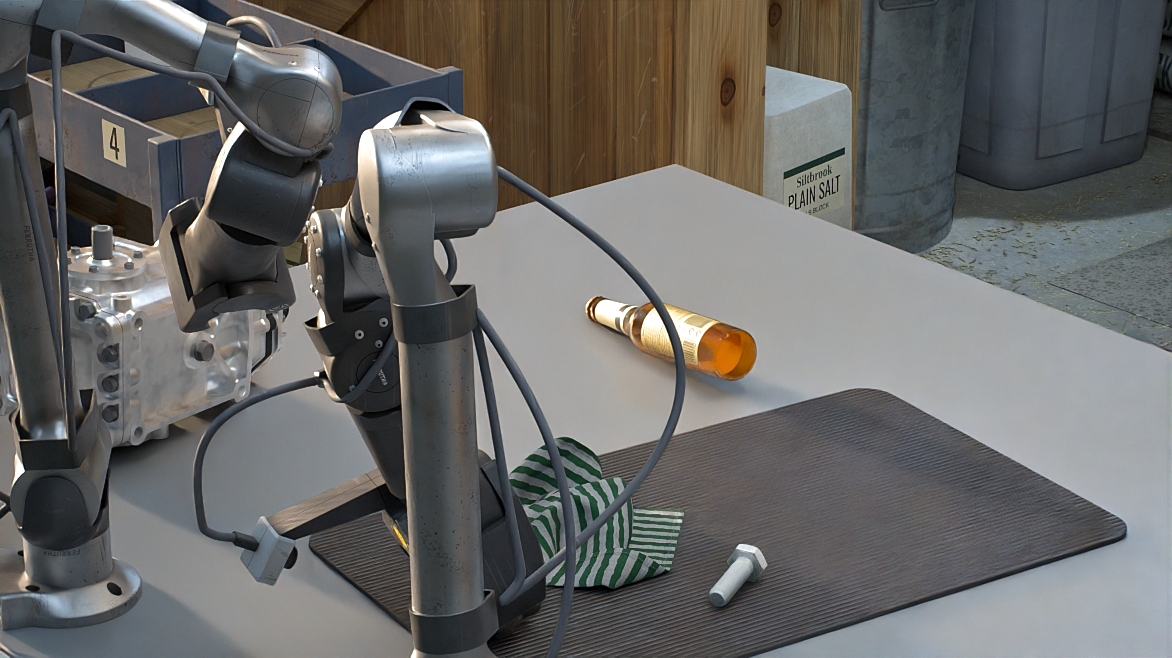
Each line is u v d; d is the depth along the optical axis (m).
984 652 2.138
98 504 2.136
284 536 2.035
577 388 2.592
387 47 4.278
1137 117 5.584
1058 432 2.504
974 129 5.491
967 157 5.539
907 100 5.024
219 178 2.072
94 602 2.179
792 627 2.165
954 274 2.855
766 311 2.764
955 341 2.695
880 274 2.855
